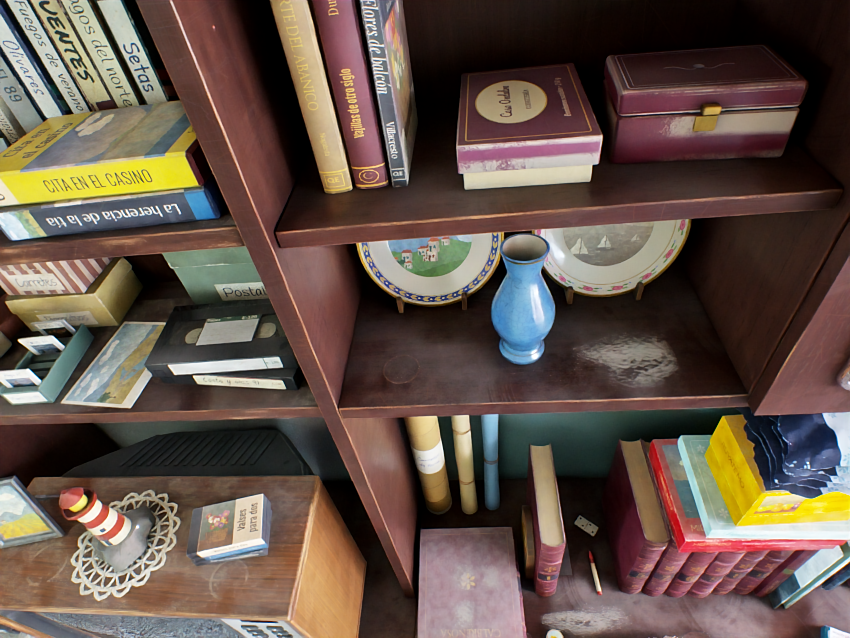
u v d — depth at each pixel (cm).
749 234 49.3
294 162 47.2
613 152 41.4
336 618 86.3
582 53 52.9
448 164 45.8
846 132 35.5
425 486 109.5
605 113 44.2
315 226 41.1
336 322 58.2
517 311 51.8
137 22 43.6
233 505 74.0
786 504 68.3
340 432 60.4
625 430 105.4
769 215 45.7
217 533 71.2
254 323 61.8
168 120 42.8
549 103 42.7
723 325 55.8
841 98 35.7
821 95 37.8
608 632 96.9
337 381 57.3
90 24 43.1
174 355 59.6
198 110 33.0
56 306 70.4
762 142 39.0
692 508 80.5
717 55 41.0
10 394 62.2
